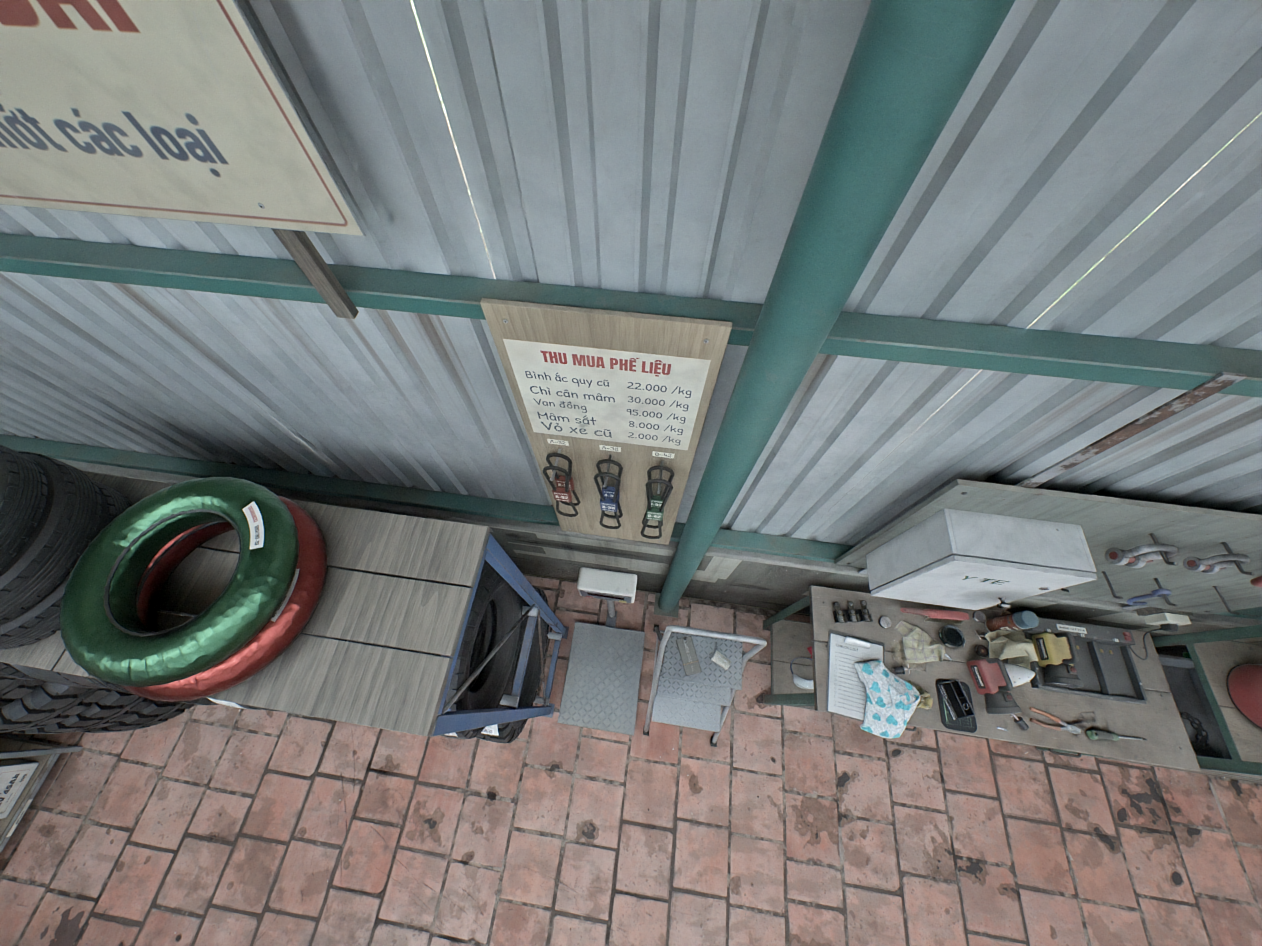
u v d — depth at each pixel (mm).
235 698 982
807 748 2453
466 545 1134
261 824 2329
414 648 1024
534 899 2182
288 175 655
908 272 765
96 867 2257
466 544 1135
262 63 533
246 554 927
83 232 951
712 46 542
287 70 628
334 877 2230
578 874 2223
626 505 1609
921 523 1366
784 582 2230
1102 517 1192
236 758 2463
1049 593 1890
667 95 610
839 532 1779
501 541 2310
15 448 2132
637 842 2277
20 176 724
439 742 2486
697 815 2324
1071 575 1183
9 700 1866
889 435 1187
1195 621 1873
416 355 1159
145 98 588
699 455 1408
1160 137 573
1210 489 1203
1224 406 921
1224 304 729
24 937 2141
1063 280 737
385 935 2130
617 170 685
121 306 1192
